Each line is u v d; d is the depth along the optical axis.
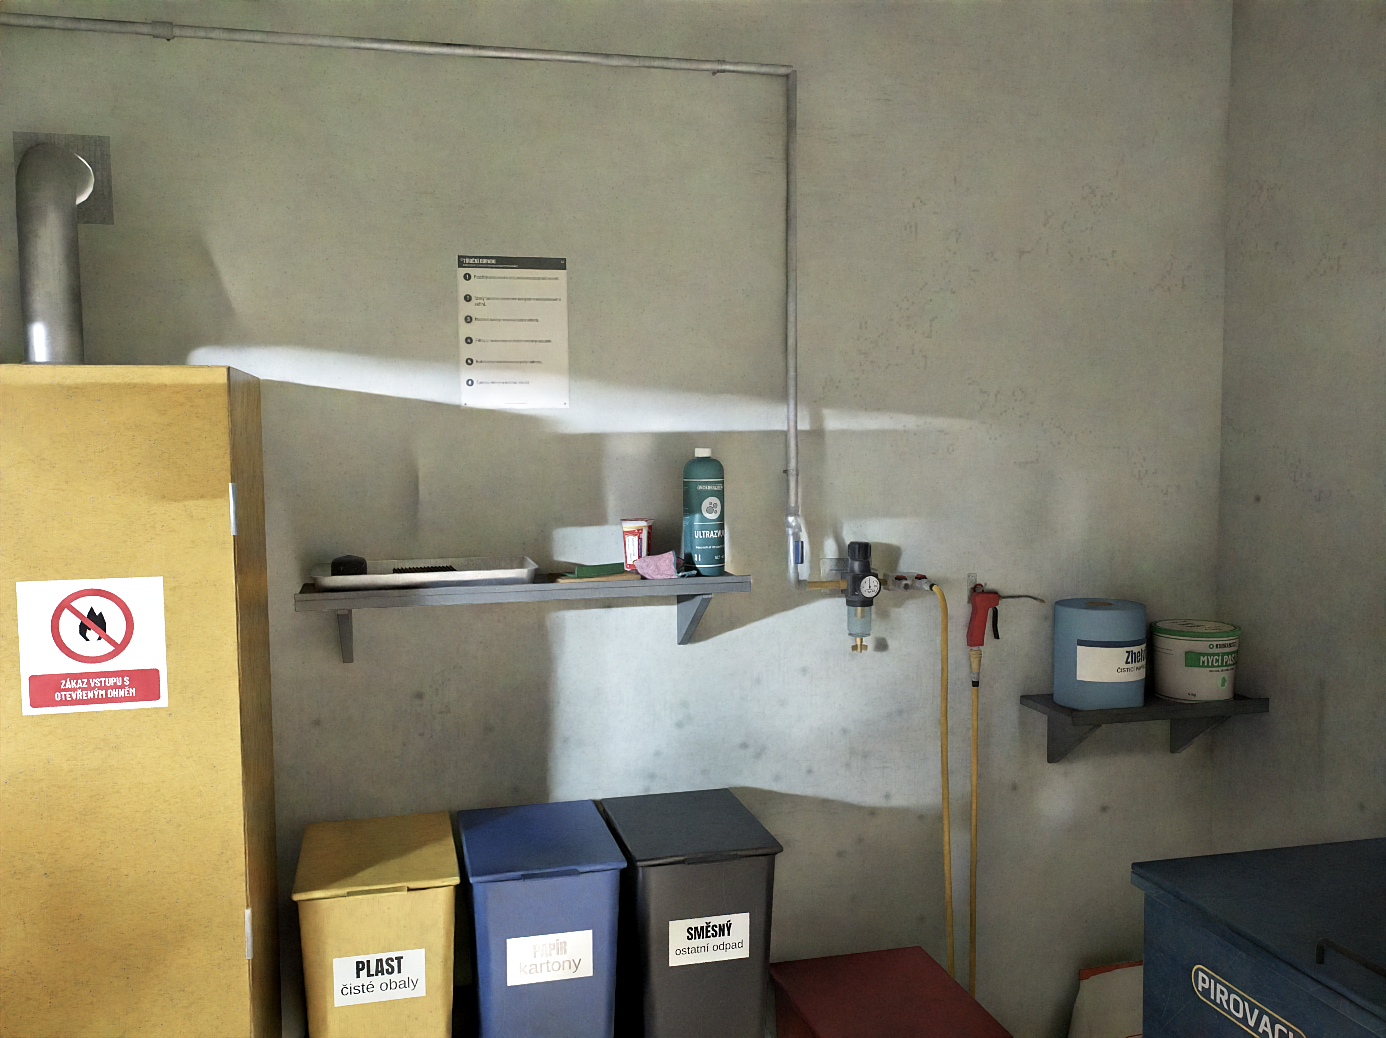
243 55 2.309
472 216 2.429
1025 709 2.802
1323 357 2.555
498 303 2.450
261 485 2.311
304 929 2.057
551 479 2.504
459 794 2.506
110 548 1.847
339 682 2.433
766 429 2.607
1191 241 2.817
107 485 1.840
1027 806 2.821
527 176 2.449
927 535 2.713
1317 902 1.983
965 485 2.726
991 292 2.708
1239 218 2.792
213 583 1.885
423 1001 2.115
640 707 2.584
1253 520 2.772
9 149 2.227
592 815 2.417
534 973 2.157
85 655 1.849
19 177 2.094
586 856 2.188
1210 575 2.893
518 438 2.482
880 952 2.665
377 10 2.360
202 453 1.868
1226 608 2.870
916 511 2.703
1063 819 2.846
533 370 2.476
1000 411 2.734
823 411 2.634
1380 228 2.404
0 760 1.832
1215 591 2.900
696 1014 2.240
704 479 2.416
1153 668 2.788
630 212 2.504
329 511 2.405
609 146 2.484
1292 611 2.662
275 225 2.343
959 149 2.665
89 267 2.272
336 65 2.349
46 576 1.829
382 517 2.430
